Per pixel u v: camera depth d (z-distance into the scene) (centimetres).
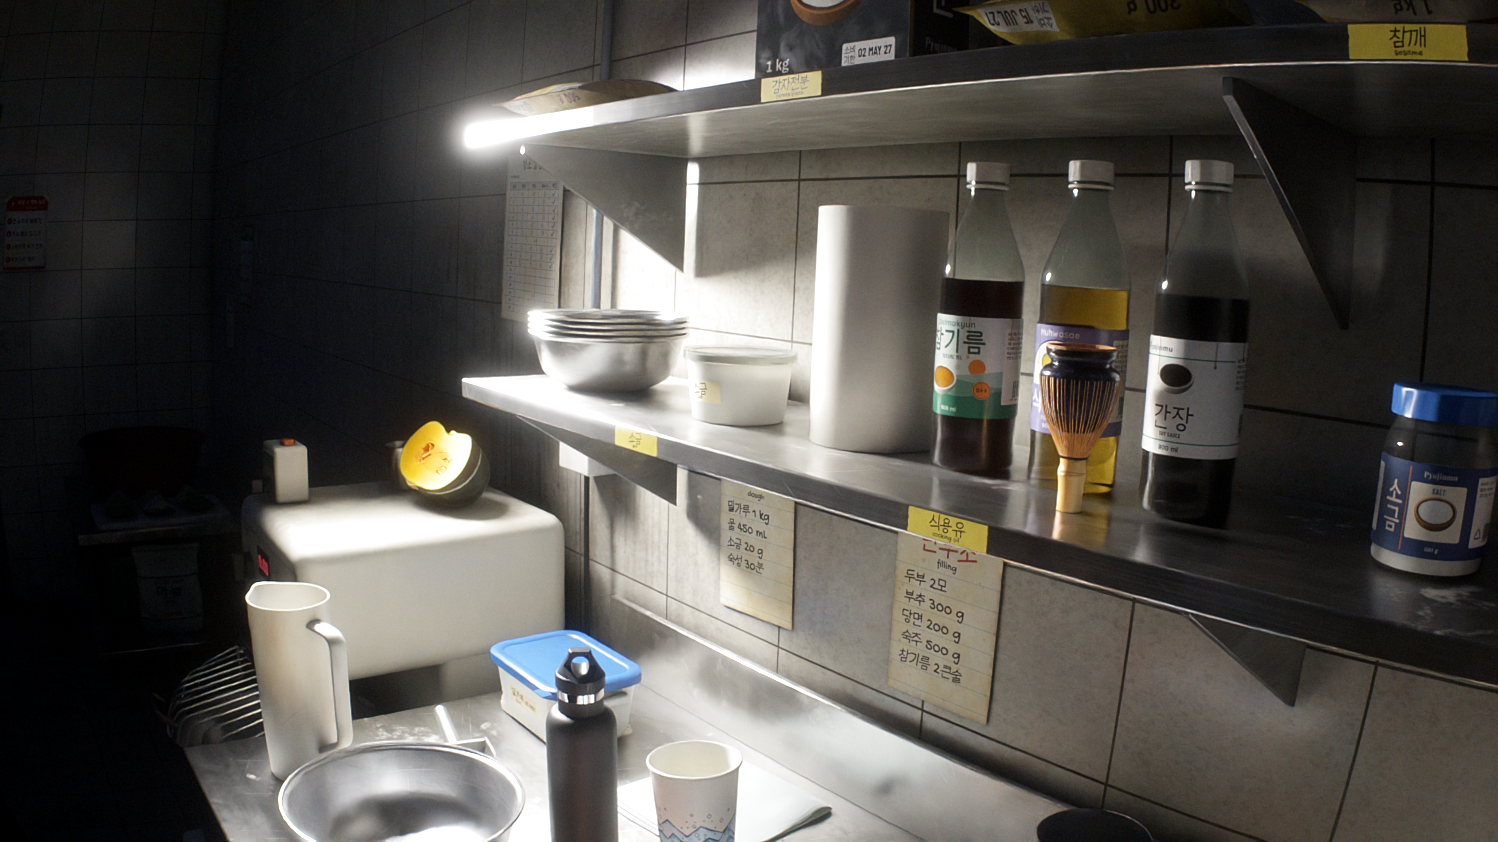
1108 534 69.8
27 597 352.9
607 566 166.1
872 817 119.4
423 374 219.7
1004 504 77.9
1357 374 78.7
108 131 360.8
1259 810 85.4
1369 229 77.0
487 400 130.1
